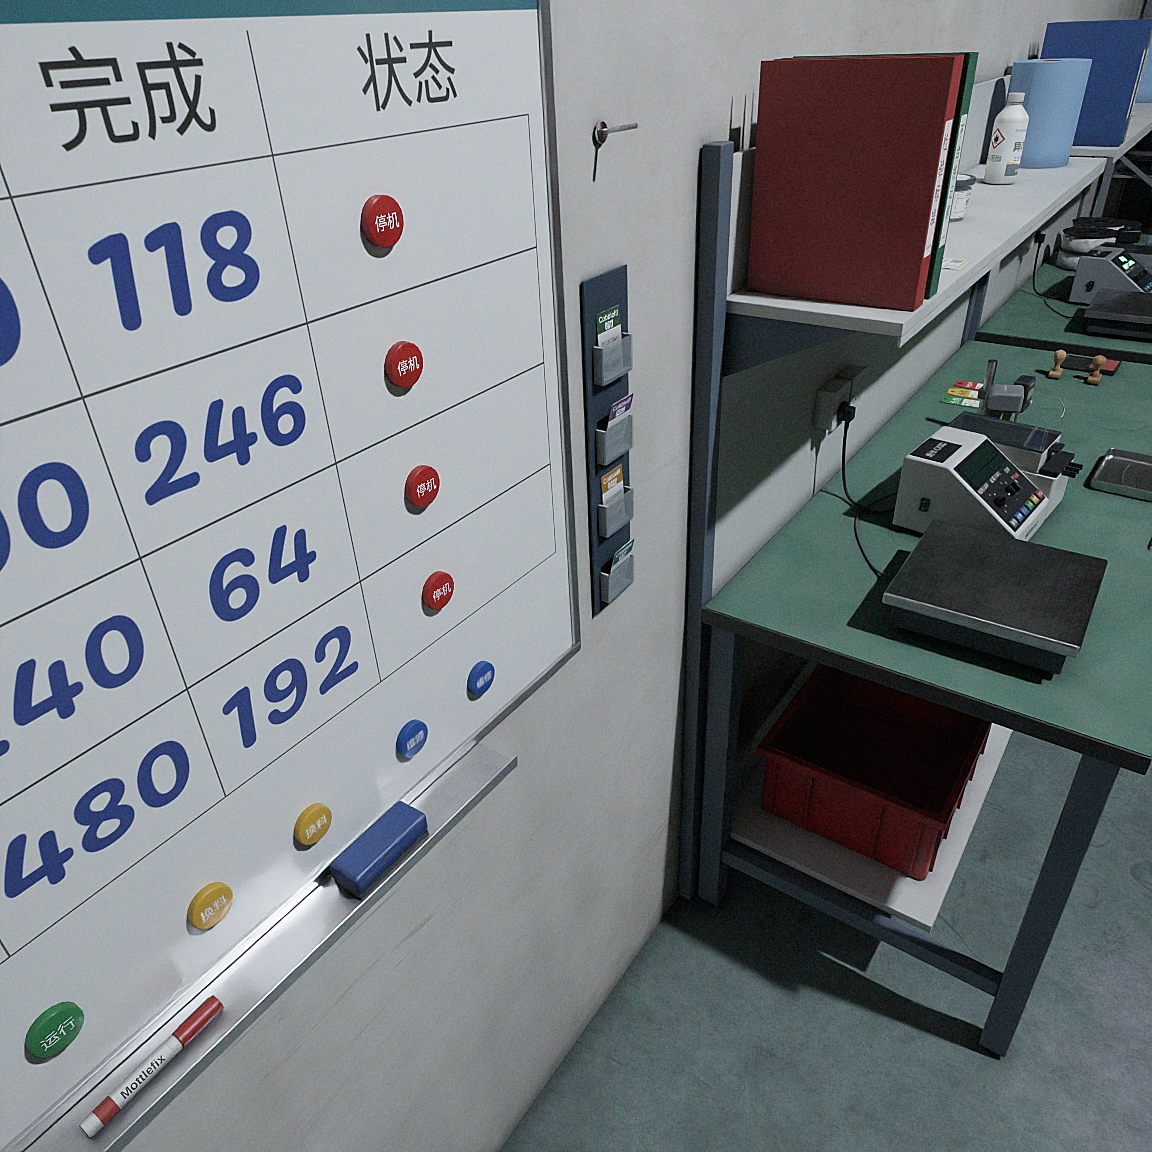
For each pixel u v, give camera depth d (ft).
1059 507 6.118
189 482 2.273
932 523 5.448
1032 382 6.768
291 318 2.388
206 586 2.404
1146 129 9.680
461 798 3.444
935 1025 5.863
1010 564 5.012
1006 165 6.761
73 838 2.284
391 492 2.892
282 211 2.275
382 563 2.951
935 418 7.533
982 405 7.063
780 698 7.628
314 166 2.315
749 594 5.362
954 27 6.447
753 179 4.344
